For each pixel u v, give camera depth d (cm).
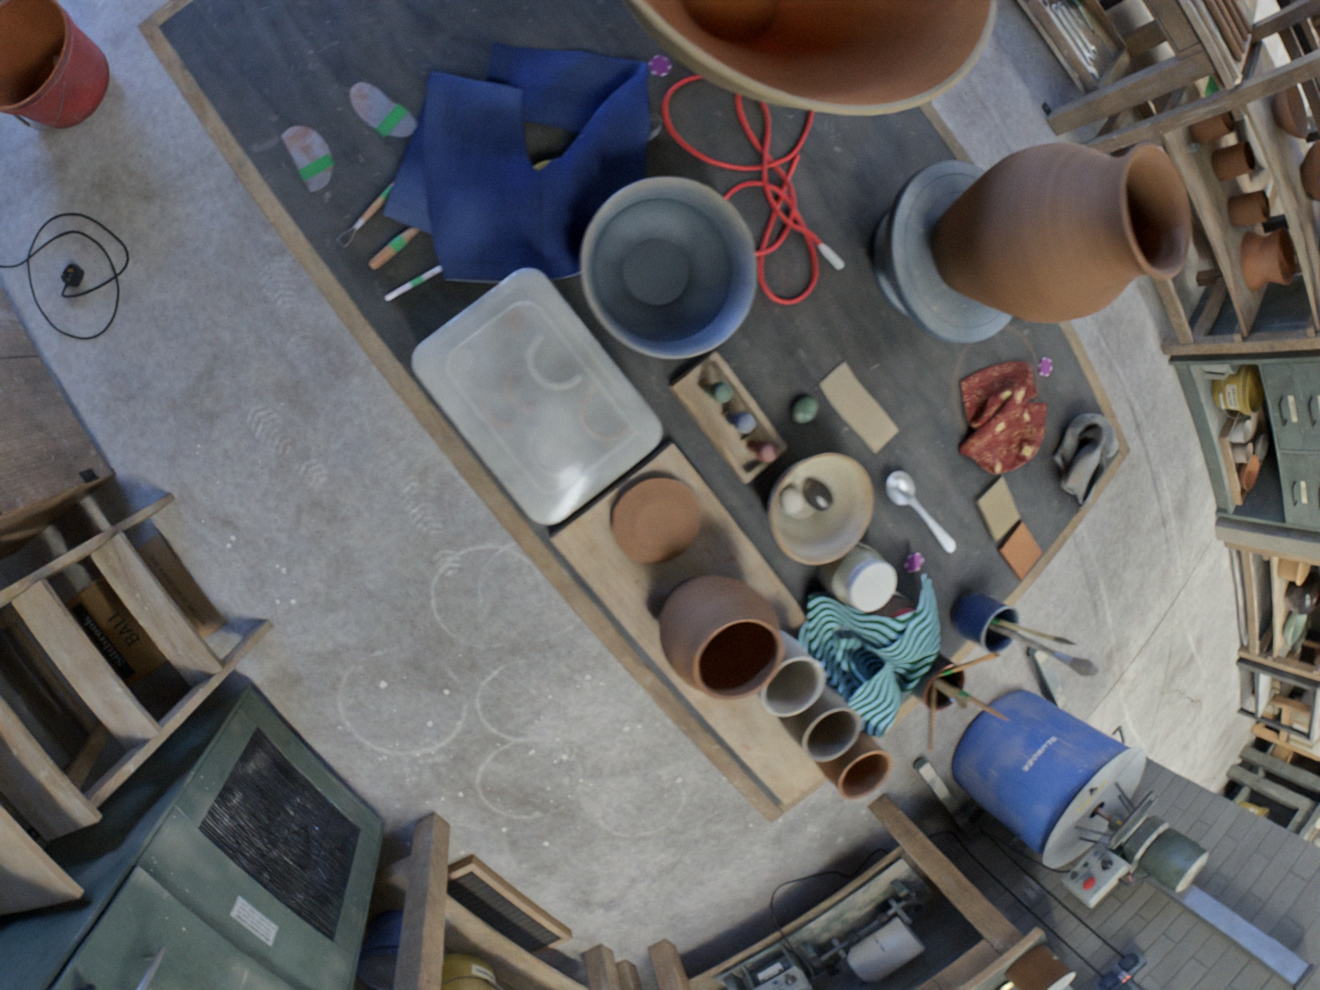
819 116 88.3
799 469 79.8
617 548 79.3
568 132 88.0
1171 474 151.6
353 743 147.0
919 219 75.7
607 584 78.7
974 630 71.7
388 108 88.5
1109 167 47.0
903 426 82.5
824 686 72.0
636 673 78.5
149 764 122.2
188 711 114.7
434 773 145.7
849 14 79.9
